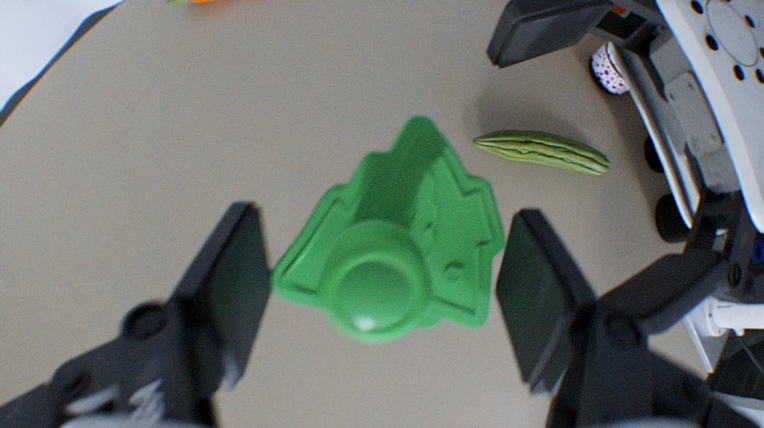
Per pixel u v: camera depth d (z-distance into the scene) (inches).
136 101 13.13
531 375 2.88
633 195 16.14
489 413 13.20
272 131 13.81
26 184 11.62
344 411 12.45
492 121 15.34
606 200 15.74
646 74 4.32
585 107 16.49
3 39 9.00
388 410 12.69
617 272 15.21
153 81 13.39
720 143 3.20
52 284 11.26
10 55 10.02
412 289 2.89
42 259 11.32
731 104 2.78
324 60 14.64
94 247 11.91
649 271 3.85
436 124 14.88
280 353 12.50
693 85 3.33
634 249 15.61
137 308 2.34
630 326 2.22
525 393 13.56
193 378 2.44
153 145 12.98
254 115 13.81
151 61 13.51
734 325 13.45
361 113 14.47
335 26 15.02
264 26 14.54
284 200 13.45
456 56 15.66
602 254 15.21
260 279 3.78
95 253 11.88
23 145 11.82
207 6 14.33
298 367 12.51
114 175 12.52
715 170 3.55
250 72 14.08
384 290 2.85
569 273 2.65
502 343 13.78
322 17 15.02
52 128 12.25
